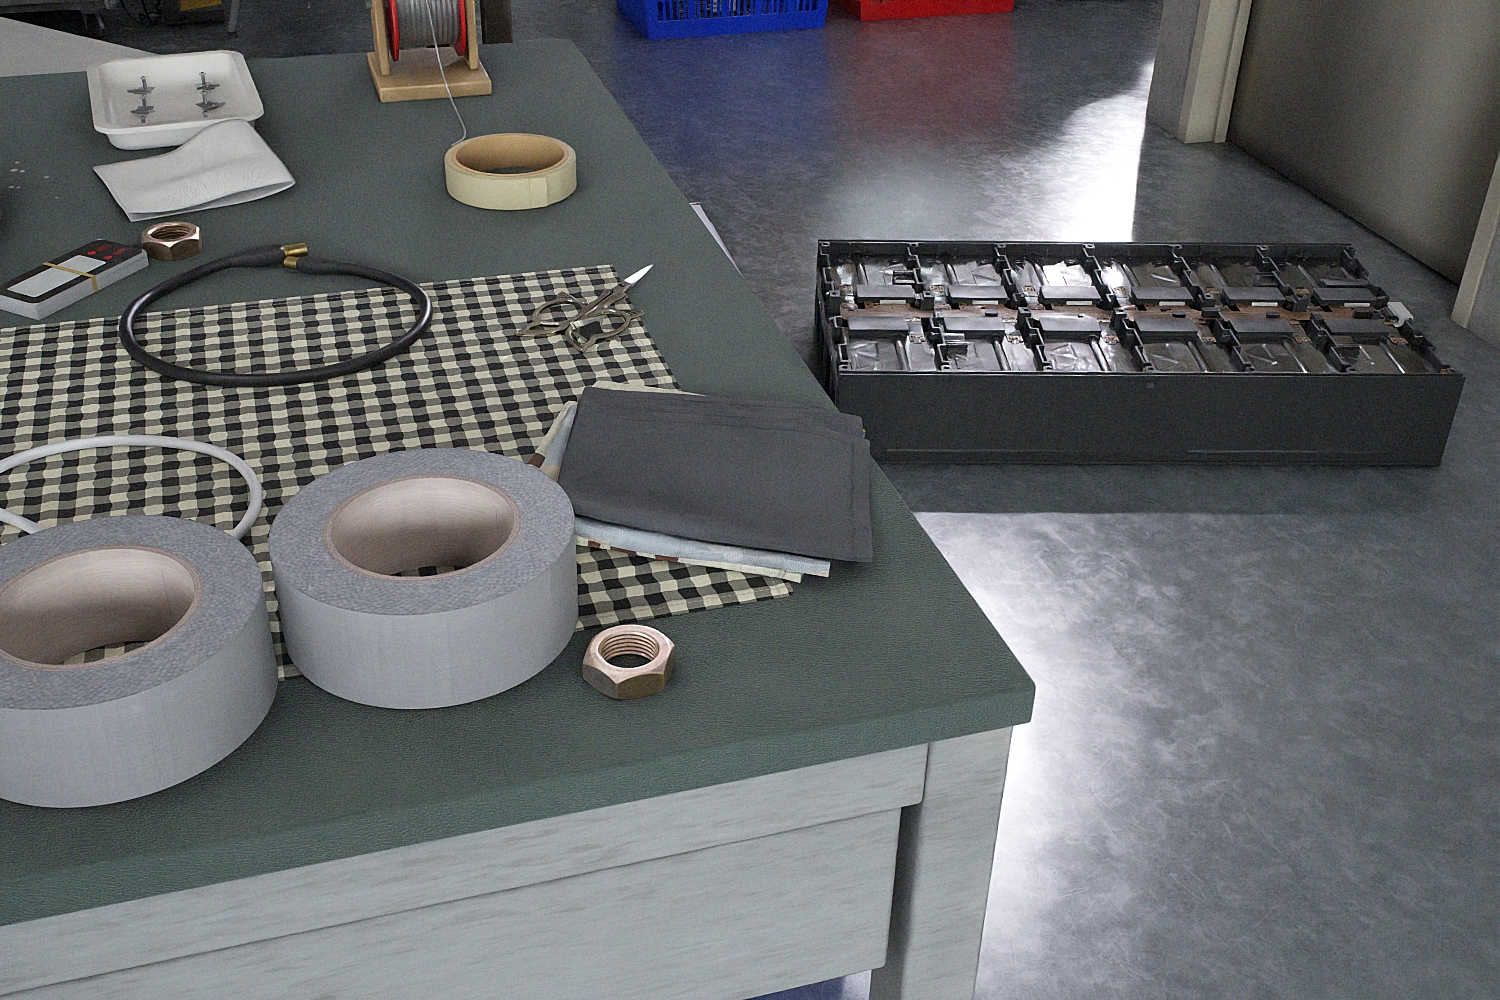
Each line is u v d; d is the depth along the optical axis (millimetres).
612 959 697
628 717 649
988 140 3715
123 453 811
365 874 622
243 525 749
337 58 1364
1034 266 2783
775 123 3779
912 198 3402
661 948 703
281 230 1054
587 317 946
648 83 4005
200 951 617
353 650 635
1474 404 2687
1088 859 1774
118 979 617
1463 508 2410
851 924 733
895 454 2471
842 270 2757
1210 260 2816
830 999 1602
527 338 929
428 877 633
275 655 676
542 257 1028
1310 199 3452
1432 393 2439
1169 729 1964
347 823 599
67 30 4263
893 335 2542
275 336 924
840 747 657
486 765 623
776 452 804
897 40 4365
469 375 889
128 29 4283
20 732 576
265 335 924
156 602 669
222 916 611
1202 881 1750
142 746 591
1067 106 3932
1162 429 2460
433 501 714
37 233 1041
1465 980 1642
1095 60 4254
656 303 975
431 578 643
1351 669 2073
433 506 716
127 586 666
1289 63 3475
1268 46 3537
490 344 922
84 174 1129
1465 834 1821
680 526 724
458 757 627
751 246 3170
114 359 895
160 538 662
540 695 659
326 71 1334
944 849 719
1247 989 1625
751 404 859
